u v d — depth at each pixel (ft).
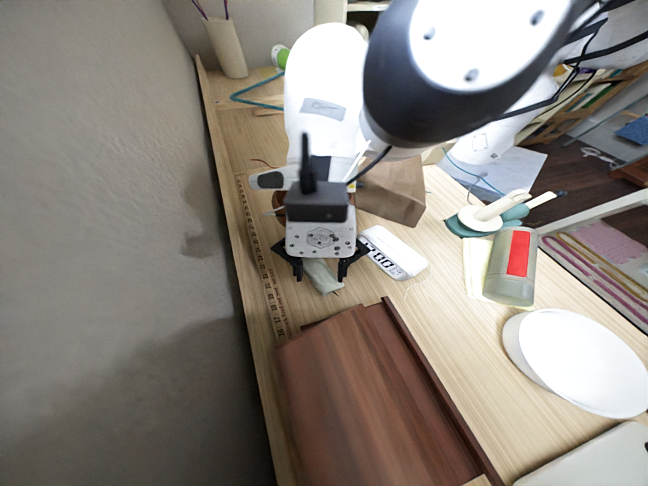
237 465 0.530
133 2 1.256
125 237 0.470
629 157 6.514
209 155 1.606
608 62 1.191
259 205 1.459
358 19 3.002
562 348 0.929
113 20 0.872
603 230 3.922
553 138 6.785
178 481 0.367
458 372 0.889
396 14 0.298
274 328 0.979
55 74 0.460
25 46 0.415
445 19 0.267
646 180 5.547
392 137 0.432
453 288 1.118
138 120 0.741
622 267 3.514
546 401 0.837
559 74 4.017
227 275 0.980
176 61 1.806
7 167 0.305
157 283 0.510
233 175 1.651
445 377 0.878
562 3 0.265
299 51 0.517
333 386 0.329
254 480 0.572
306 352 0.316
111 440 0.297
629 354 0.792
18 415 0.226
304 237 0.814
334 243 0.826
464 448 0.725
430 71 0.300
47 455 0.234
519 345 0.801
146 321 0.435
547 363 0.899
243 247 1.035
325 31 0.487
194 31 2.715
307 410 0.247
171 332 0.491
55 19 0.530
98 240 0.401
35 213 0.317
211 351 0.616
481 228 1.191
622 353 0.808
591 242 3.745
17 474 0.210
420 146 0.462
